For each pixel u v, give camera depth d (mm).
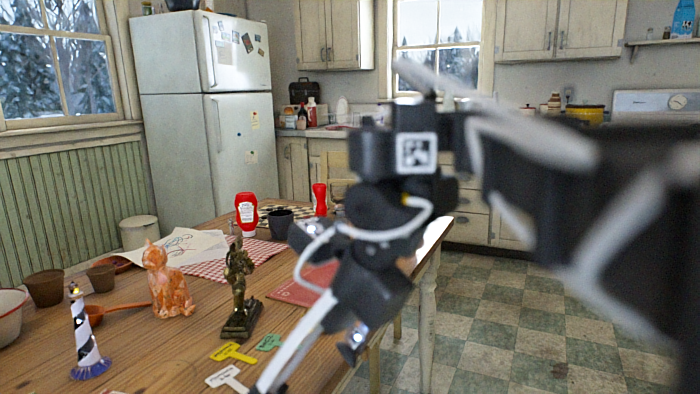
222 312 967
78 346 753
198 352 821
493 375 1845
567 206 145
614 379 1803
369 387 1790
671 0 2737
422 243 1362
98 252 2922
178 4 2809
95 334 892
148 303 1001
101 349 838
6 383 748
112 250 3016
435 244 1381
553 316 2300
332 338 857
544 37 2817
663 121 144
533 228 158
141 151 3163
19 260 2484
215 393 709
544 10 2780
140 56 2972
